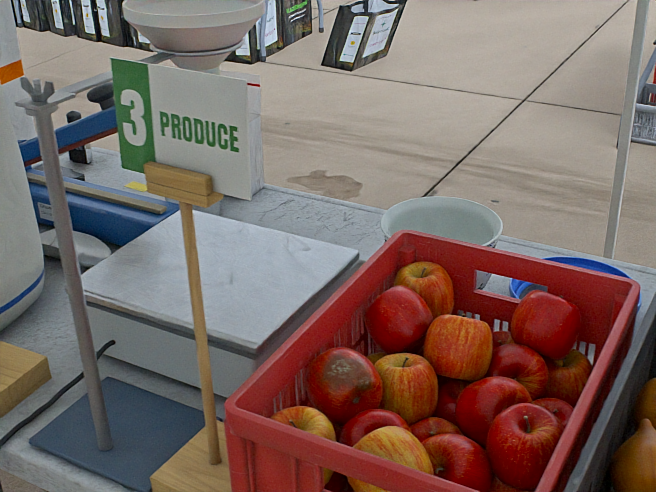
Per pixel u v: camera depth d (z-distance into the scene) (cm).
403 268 108.7
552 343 97.9
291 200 158.7
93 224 144.2
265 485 84.1
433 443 83.6
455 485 71.9
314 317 94.3
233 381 105.8
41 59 500.5
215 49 95.8
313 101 424.1
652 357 99.4
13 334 123.4
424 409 93.5
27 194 122.3
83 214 144.4
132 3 99.6
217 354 105.0
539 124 389.9
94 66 485.1
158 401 107.8
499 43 501.7
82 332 92.4
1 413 107.3
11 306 122.0
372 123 396.3
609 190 329.3
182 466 94.3
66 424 104.4
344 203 157.0
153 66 75.9
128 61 77.2
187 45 94.1
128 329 111.5
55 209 85.6
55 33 548.4
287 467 81.3
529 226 305.9
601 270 130.1
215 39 94.0
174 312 107.0
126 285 112.8
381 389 91.4
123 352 114.1
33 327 124.8
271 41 490.2
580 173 343.3
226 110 73.4
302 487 81.6
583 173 343.2
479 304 109.9
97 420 98.1
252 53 476.4
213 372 106.9
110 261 118.4
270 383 87.6
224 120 74.0
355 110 411.6
